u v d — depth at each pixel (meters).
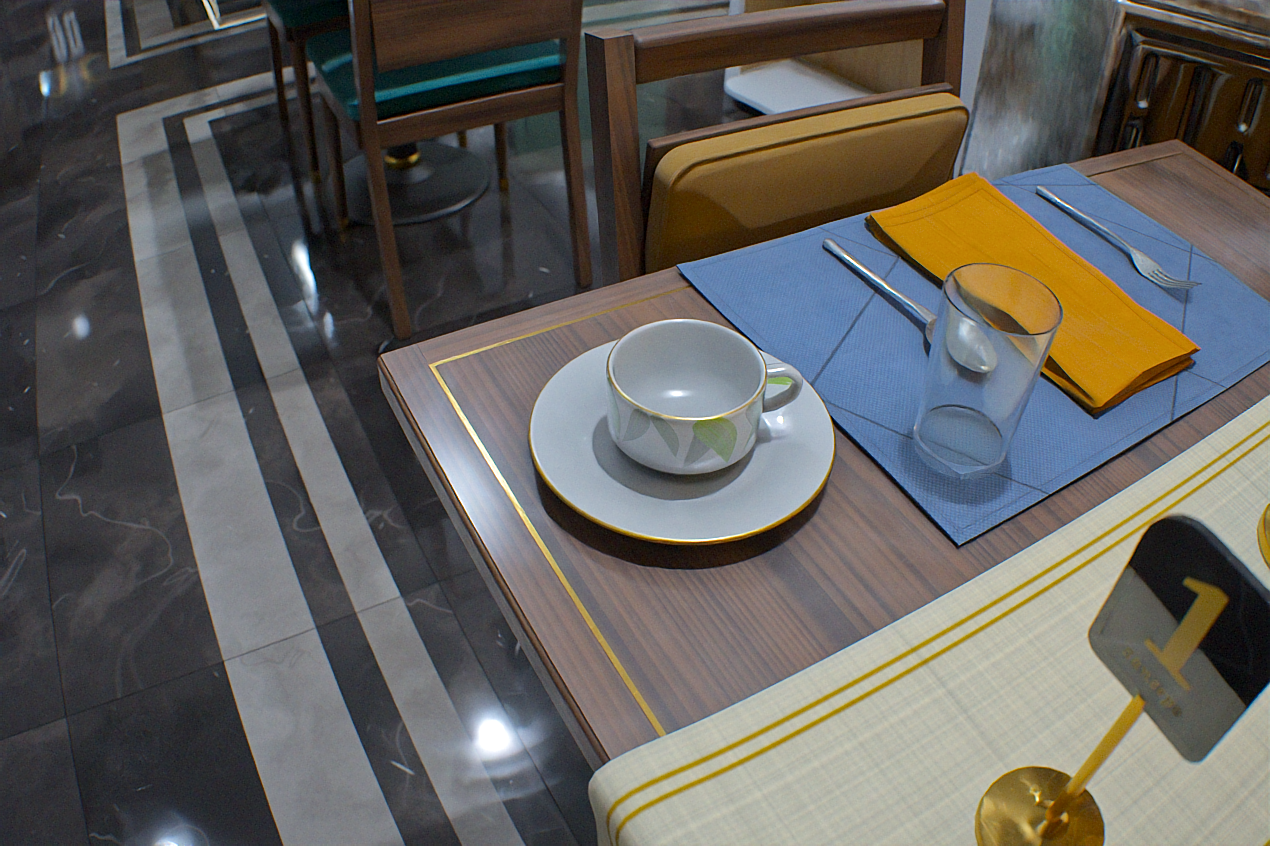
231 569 1.428
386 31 1.475
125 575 1.406
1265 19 0.905
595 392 0.584
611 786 0.407
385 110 1.626
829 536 0.519
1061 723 0.428
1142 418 0.591
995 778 0.407
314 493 1.553
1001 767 0.412
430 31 1.510
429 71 1.679
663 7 3.371
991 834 0.380
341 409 1.707
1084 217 0.775
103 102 2.828
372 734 1.230
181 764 1.172
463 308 1.938
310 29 2.074
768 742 0.424
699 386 0.574
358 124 1.626
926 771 0.412
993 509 0.530
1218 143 1.031
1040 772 0.402
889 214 0.749
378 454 1.624
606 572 0.498
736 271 0.701
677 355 0.569
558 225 2.181
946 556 0.508
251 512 1.517
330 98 1.772
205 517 1.505
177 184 2.357
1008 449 0.568
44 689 1.237
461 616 1.381
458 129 1.704
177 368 1.788
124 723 1.210
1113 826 0.384
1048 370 0.617
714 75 2.874
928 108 0.866
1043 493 0.539
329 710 1.254
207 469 1.587
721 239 0.836
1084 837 0.373
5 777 1.122
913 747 0.421
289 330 1.880
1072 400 0.604
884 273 0.707
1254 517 0.527
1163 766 0.406
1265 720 0.420
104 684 1.254
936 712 0.435
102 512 1.503
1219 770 0.401
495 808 1.159
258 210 2.240
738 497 0.523
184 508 1.518
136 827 1.095
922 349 0.640
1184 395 0.611
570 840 1.129
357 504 1.538
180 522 1.495
